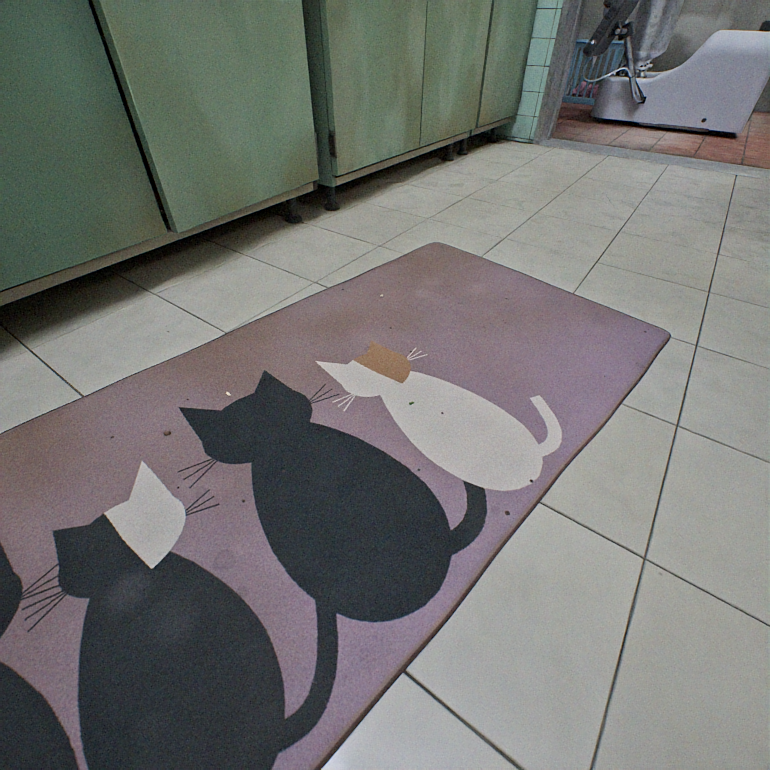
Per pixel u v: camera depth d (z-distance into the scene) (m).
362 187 1.201
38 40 0.478
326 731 0.280
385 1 0.851
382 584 0.354
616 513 0.410
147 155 0.612
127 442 0.470
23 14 0.460
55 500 0.413
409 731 0.283
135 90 0.558
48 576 0.356
